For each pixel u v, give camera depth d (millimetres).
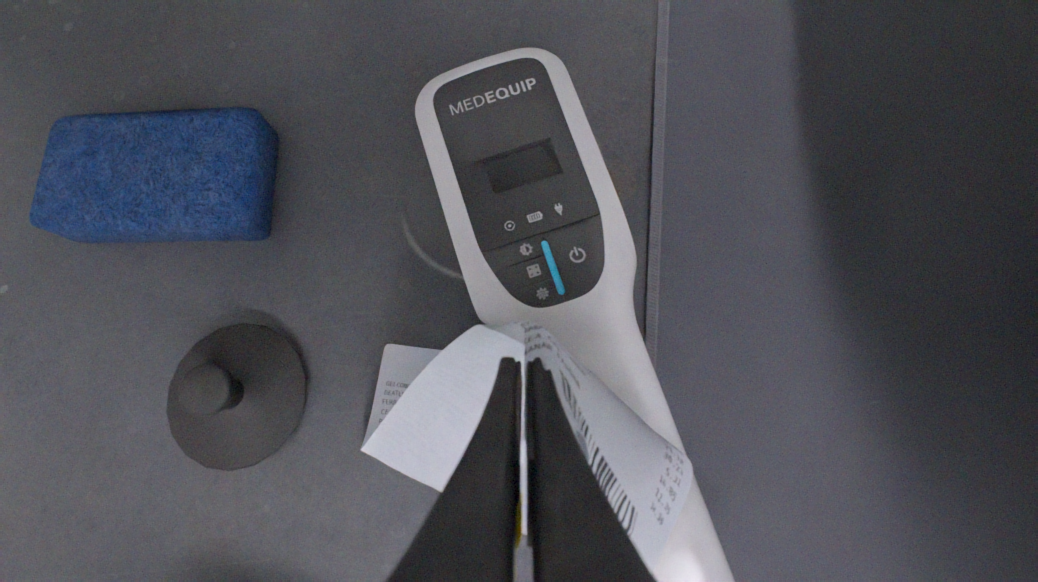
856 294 247
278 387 255
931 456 227
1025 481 222
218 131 274
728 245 258
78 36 330
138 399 268
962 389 233
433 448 218
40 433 269
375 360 263
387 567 239
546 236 209
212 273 282
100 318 281
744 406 239
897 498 224
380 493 247
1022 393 230
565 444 91
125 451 262
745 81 279
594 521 75
